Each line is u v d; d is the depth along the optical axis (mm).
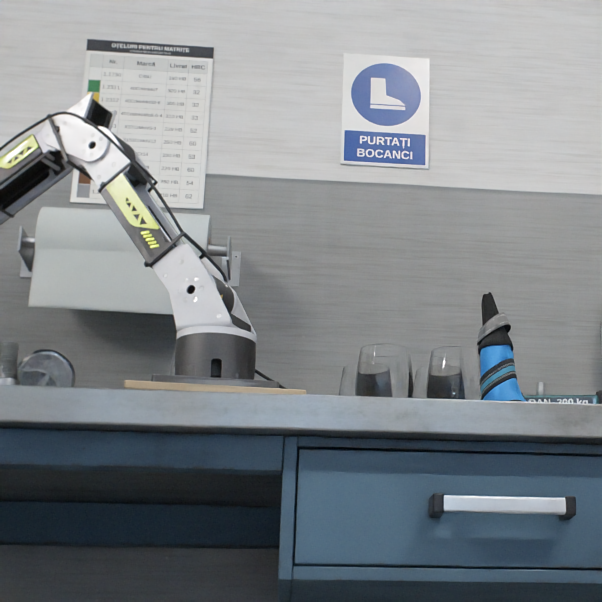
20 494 1780
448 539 1390
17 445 1358
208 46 2169
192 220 1930
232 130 2127
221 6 2196
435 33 2238
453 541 1390
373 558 1373
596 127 2224
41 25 2139
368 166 2141
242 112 2140
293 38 2196
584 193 2181
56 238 1884
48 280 1867
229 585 1897
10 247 2012
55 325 1983
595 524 1418
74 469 1379
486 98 2212
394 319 2063
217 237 2065
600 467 1439
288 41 2193
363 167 2139
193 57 2156
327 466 1397
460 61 2227
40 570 1867
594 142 2214
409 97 2188
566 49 2264
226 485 1711
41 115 2088
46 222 1889
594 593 1506
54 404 1347
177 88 2134
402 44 2222
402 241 2107
